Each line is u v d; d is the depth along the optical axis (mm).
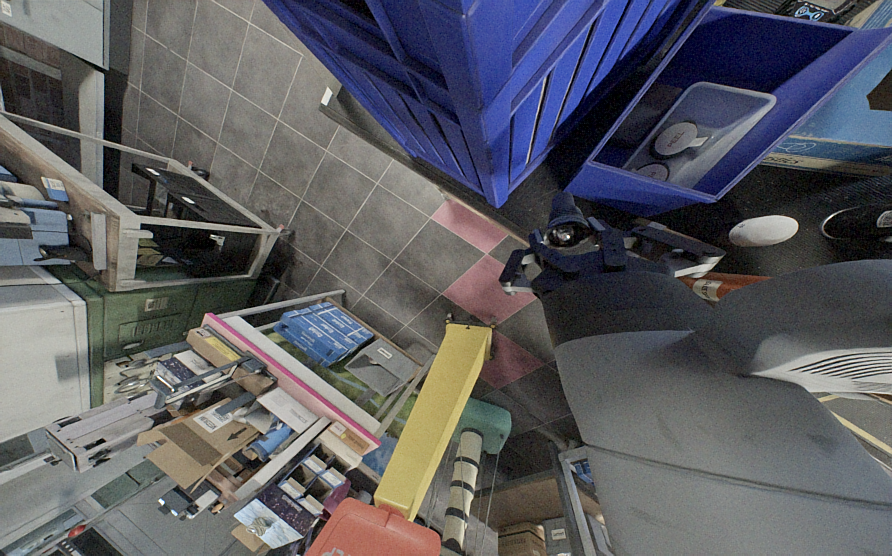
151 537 2009
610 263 124
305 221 1528
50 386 1205
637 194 305
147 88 1580
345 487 906
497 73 122
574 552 927
